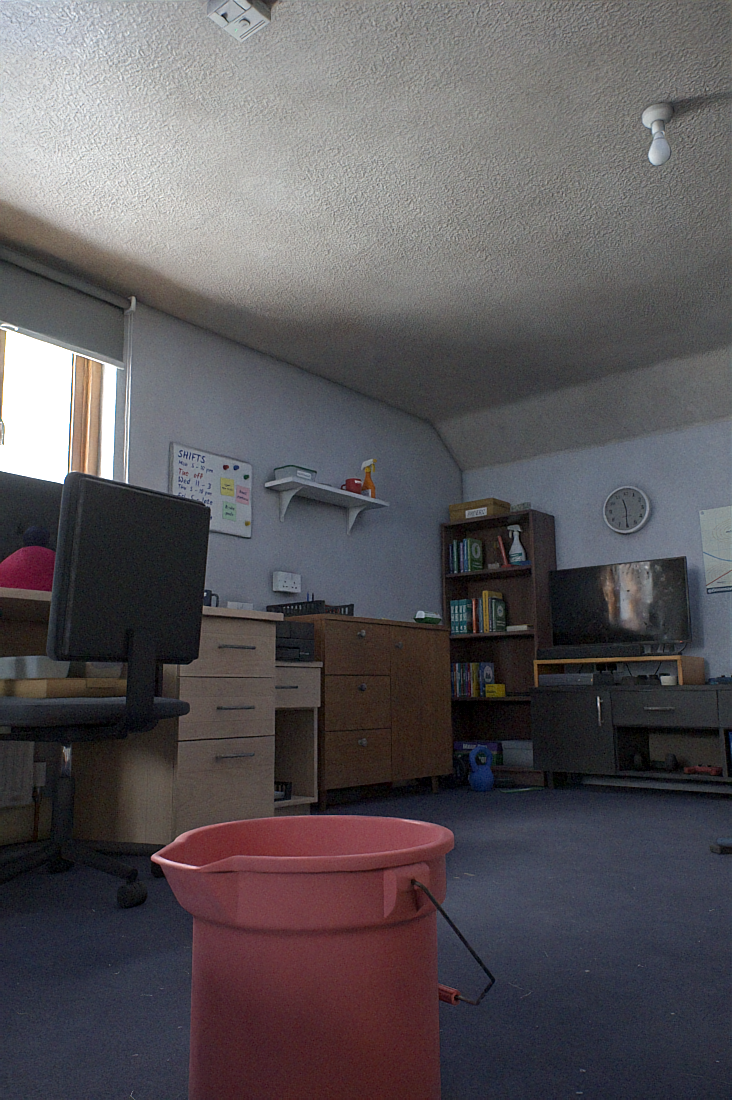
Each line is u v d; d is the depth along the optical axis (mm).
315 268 3229
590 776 4506
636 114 2408
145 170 2633
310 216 2883
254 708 2730
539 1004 1314
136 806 2628
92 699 2055
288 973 860
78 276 3282
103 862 2007
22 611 2499
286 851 1145
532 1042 1173
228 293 3422
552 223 2943
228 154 2557
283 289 3391
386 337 3850
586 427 4646
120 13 2045
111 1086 1059
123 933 1731
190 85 2276
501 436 4923
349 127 2442
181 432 3584
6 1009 1326
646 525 4471
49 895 2078
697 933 1700
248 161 2590
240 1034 866
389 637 3870
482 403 4731
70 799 2130
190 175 2657
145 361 3481
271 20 2065
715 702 3756
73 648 1906
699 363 4119
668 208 2867
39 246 3068
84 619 1930
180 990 1392
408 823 1107
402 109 2371
